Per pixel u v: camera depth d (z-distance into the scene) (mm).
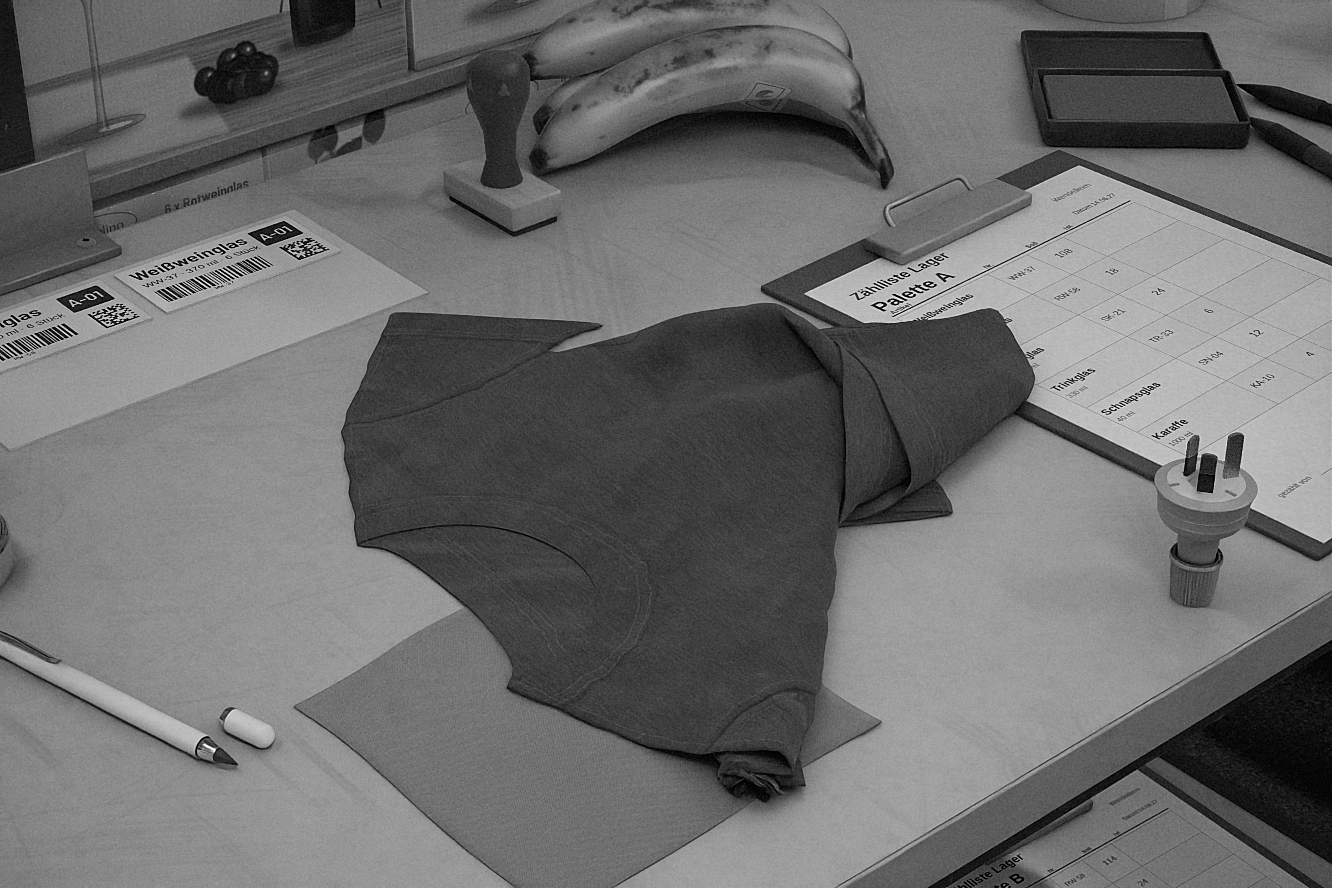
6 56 1224
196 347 1198
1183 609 1022
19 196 1256
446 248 1287
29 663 979
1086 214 1313
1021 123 1416
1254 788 2260
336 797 921
